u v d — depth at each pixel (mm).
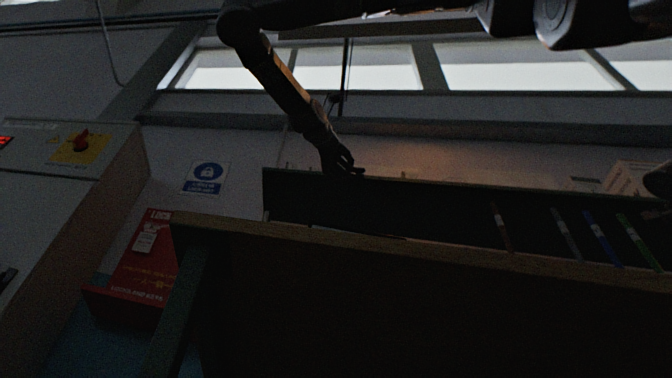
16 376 1221
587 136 1694
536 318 526
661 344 484
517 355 574
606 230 1181
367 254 564
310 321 697
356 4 761
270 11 818
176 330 557
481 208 1280
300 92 949
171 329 560
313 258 606
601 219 1168
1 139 1989
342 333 685
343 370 747
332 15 791
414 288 570
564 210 1191
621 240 1183
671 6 328
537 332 538
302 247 601
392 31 1735
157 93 2775
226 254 666
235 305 749
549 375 575
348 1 767
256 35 851
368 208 1431
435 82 2488
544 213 1217
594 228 653
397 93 2270
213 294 725
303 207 1533
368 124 2002
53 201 1522
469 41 2847
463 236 1361
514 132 1785
